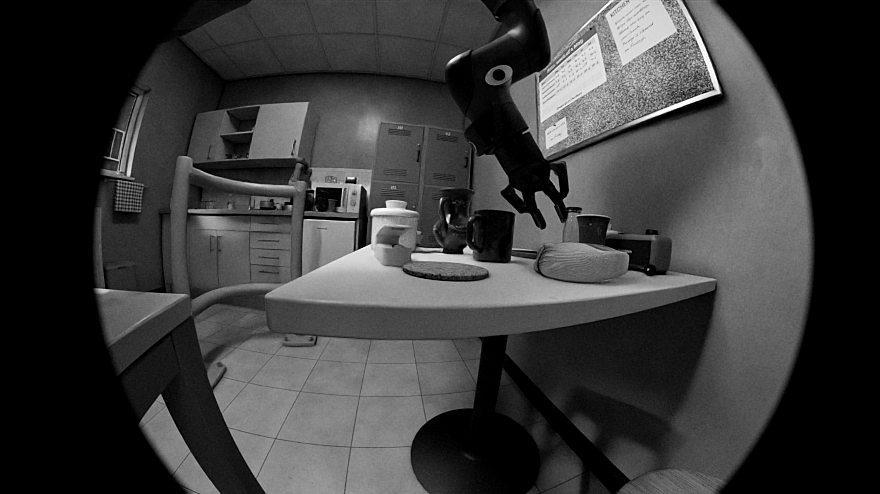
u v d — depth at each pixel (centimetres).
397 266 27.1
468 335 14.0
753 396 14.9
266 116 156.1
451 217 48.8
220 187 80.7
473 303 14.2
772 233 16.8
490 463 54.8
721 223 27.8
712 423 21.0
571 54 66.3
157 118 81.8
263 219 146.6
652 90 38.5
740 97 18.1
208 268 133.3
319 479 40.7
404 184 186.9
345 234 162.5
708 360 27.0
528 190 37.5
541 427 72.4
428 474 50.2
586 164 70.2
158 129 87.1
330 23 124.4
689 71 26.8
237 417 50.6
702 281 25.3
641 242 35.1
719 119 24.5
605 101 55.6
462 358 131.9
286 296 11.3
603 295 17.3
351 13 118.1
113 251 58.6
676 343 35.8
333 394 83.0
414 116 225.4
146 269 95.1
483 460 56.0
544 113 90.0
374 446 59.6
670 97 34.0
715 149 27.1
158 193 104.6
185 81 97.7
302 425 60.2
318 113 198.0
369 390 91.4
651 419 36.0
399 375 107.8
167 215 114.2
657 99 37.8
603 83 54.7
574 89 68.7
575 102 69.5
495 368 55.6
